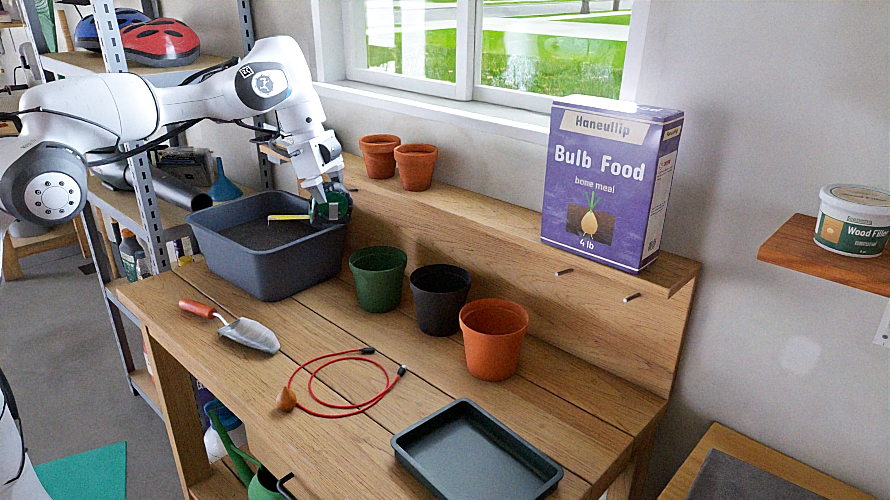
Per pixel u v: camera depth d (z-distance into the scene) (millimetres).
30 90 821
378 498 860
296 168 1157
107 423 2273
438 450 944
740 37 817
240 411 1071
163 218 1716
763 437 980
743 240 902
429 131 1306
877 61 721
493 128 1132
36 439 2192
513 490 872
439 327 1230
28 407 2354
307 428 992
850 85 747
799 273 860
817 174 804
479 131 1204
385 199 1459
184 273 1503
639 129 834
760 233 881
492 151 1197
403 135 1371
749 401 978
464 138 1239
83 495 1077
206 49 1906
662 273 919
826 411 895
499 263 1253
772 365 931
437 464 917
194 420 1659
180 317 1310
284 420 1009
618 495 1117
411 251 1452
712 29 839
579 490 876
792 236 758
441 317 1215
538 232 1063
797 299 874
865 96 740
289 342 1224
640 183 858
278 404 1018
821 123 782
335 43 1509
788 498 832
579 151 913
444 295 1180
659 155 830
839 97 759
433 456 932
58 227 3579
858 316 824
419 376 1126
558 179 958
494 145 1188
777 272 882
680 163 932
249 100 1037
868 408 852
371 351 1183
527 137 1082
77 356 2670
